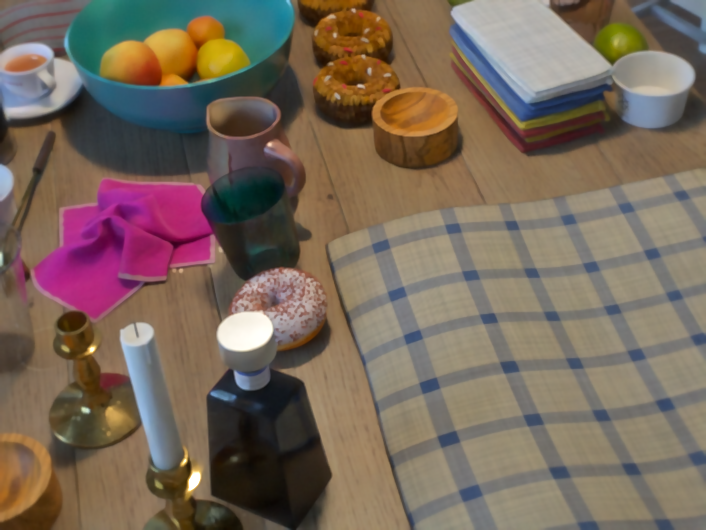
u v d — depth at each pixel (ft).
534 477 3.058
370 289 3.658
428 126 4.244
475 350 3.409
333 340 3.587
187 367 3.541
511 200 4.021
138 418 3.383
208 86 4.046
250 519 3.123
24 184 4.253
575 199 3.980
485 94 4.364
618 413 3.266
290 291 3.580
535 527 2.922
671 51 9.106
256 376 2.843
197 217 4.015
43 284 3.832
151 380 2.618
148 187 4.184
